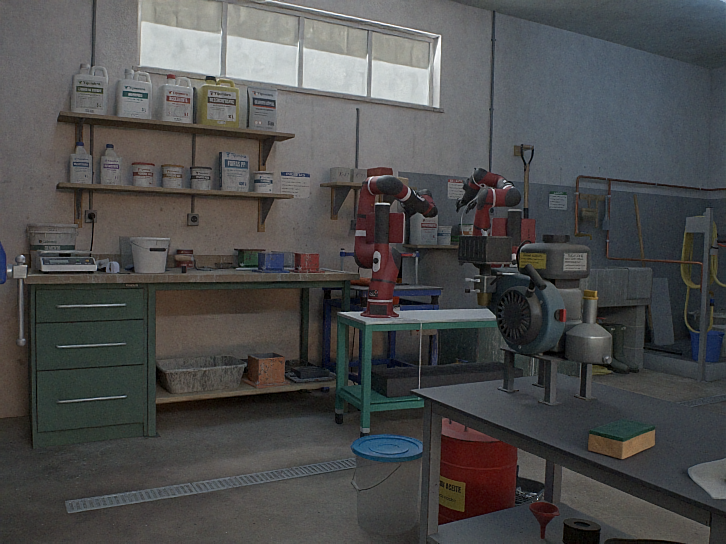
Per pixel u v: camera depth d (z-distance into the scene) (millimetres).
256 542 2229
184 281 3342
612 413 1682
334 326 4585
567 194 5602
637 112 5996
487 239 1821
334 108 4489
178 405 3999
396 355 4844
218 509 2492
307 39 4477
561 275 1763
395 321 3353
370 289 3502
